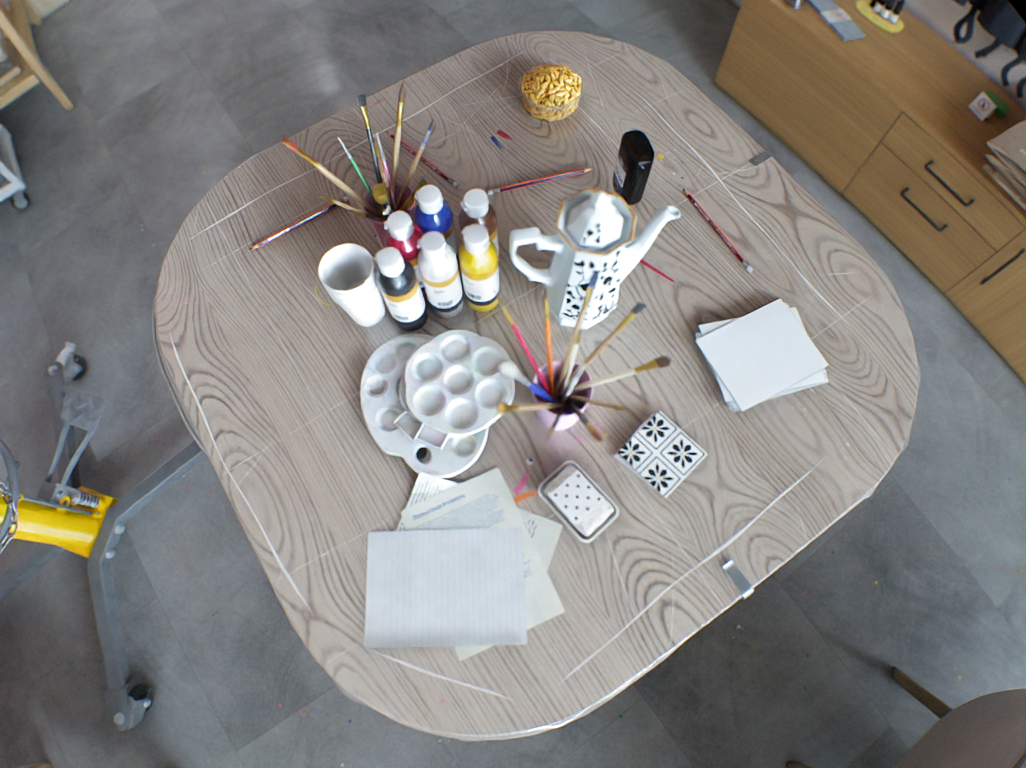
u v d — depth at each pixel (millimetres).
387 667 700
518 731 671
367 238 910
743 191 915
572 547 741
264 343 855
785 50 1637
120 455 1593
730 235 888
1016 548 1405
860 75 1476
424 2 2177
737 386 788
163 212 1877
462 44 2081
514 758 1308
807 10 1549
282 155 976
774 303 829
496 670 695
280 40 2140
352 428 805
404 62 2060
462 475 777
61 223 1890
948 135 1380
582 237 666
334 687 1375
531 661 697
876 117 1515
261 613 1439
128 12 2287
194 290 892
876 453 764
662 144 952
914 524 1445
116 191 1922
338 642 712
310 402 821
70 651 1414
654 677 1356
